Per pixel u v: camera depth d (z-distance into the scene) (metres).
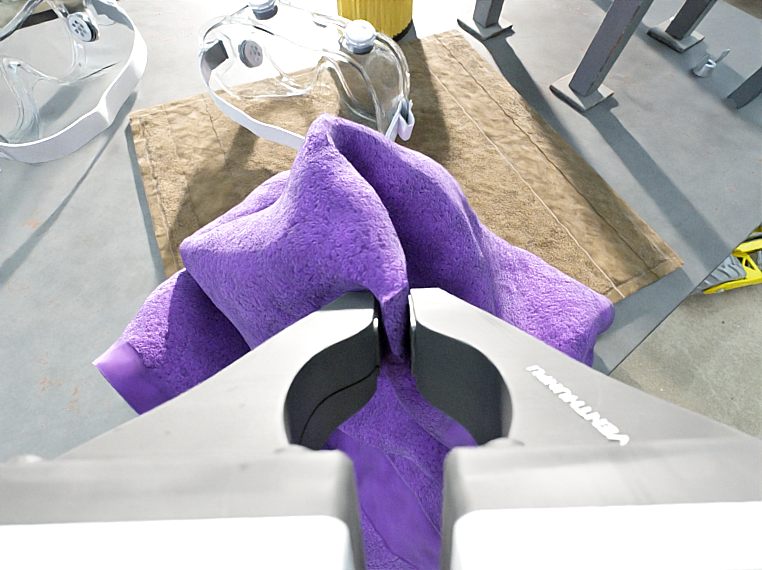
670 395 0.817
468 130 0.294
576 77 0.314
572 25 0.378
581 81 0.312
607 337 0.221
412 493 0.144
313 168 0.096
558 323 0.174
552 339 0.171
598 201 0.265
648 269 0.240
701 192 0.278
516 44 0.359
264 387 0.055
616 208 0.263
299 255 0.091
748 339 0.886
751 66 0.356
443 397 0.077
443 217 0.127
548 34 0.369
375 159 0.116
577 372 0.055
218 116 0.291
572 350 0.166
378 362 0.083
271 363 0.062
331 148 0.098
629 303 0.232
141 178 0.264
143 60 0.305
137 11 0.360
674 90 0.334
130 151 0.276
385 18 0.325
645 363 0.849
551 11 0.389
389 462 0.154
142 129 0.281
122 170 0.267
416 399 0.099
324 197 0.093
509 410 0.052
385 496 0.151
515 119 0.302
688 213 0.268
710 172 0.288
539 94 0.325
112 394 0.196
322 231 0.091
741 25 0.390
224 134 0.282
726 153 0.299
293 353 0.065
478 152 0.283
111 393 0.196
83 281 0.225
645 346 0.868
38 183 0.258
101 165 0.268
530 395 0.050
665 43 0.367
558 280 0.188
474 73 0.328
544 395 0.050
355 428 0.147
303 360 0.062
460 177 0.271
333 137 0.104
